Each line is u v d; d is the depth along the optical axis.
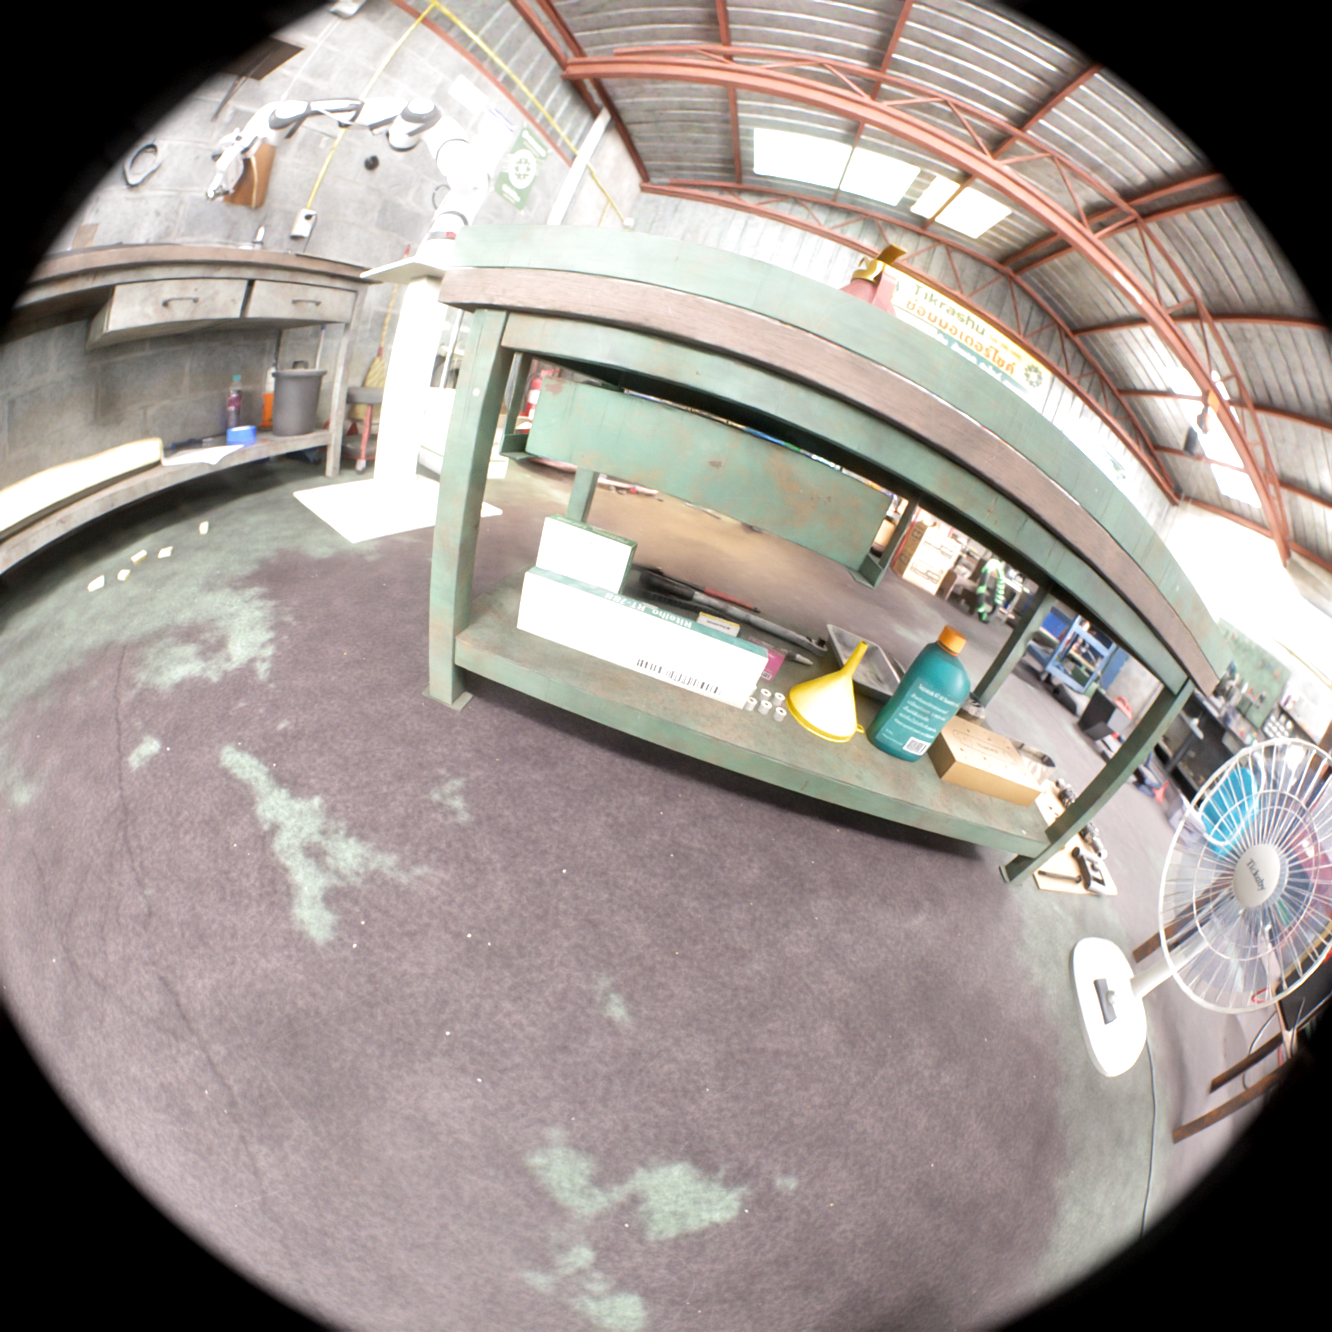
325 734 0.437
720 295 0.257
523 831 0.448
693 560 1.452
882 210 2.212
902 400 0.273
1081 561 0.310
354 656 0.566
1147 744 0.379
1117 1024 0.248
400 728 0.498
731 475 0.430
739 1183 0.175
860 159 1.533
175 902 0.180
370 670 0.557
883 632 1.539
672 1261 0.096
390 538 0.924
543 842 0.446
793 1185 0.171
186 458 0.602
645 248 0.241
